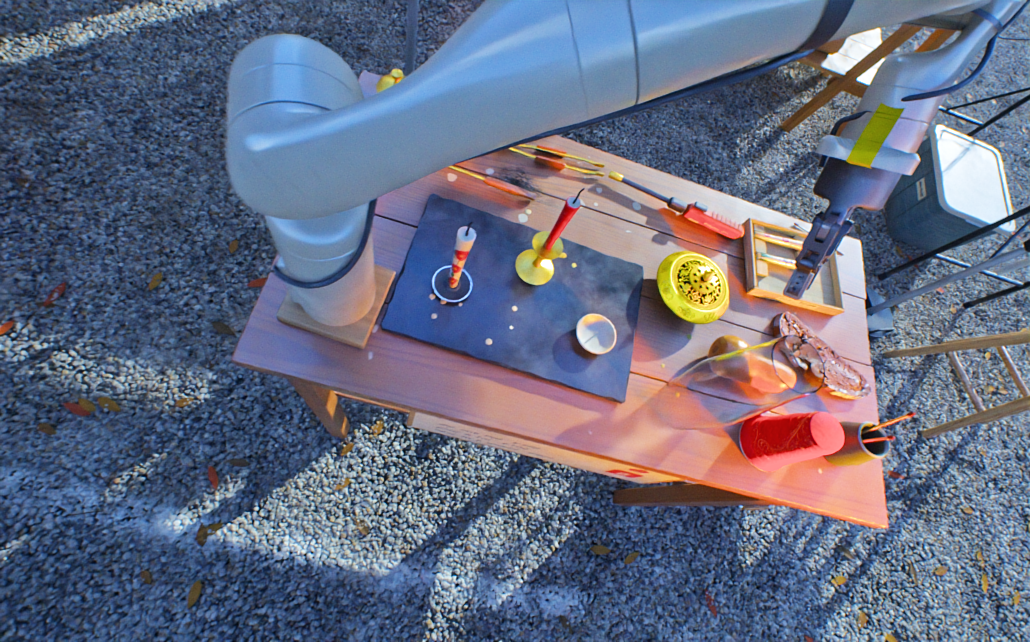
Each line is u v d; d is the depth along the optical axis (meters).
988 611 1.564
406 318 0.614
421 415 0.764
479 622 1.215
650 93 0.284
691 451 0.651
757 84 2.210
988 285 2.089
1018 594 1.590
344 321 0.576
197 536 1.139
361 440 1.302
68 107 1.432
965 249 2.136
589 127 1.898
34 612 1.033
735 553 1.441
